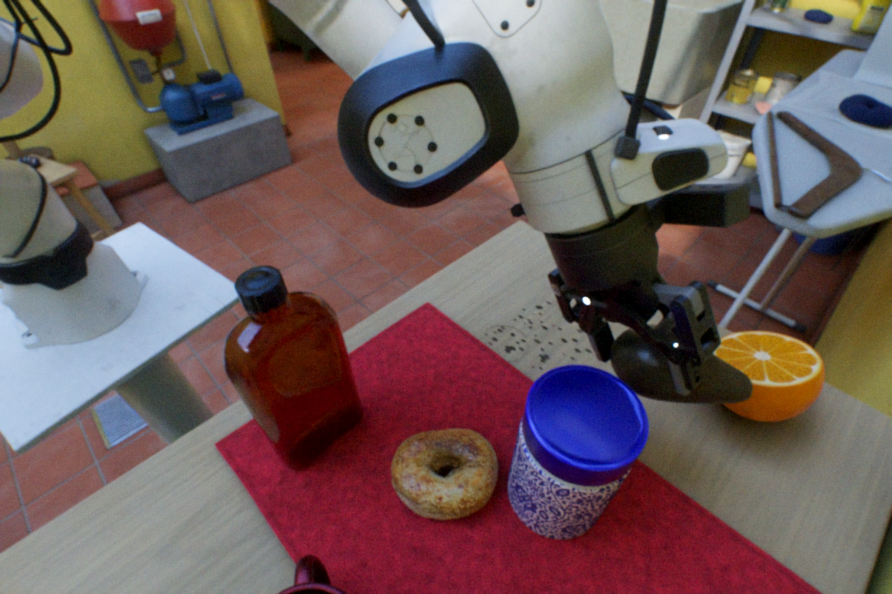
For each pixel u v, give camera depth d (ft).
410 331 1.796
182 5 7.112
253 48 8.183
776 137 2.888
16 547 1.245
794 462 1.397
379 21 1.098
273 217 7.378
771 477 1.365
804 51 6.456
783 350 1.425
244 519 1.301
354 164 0.913
